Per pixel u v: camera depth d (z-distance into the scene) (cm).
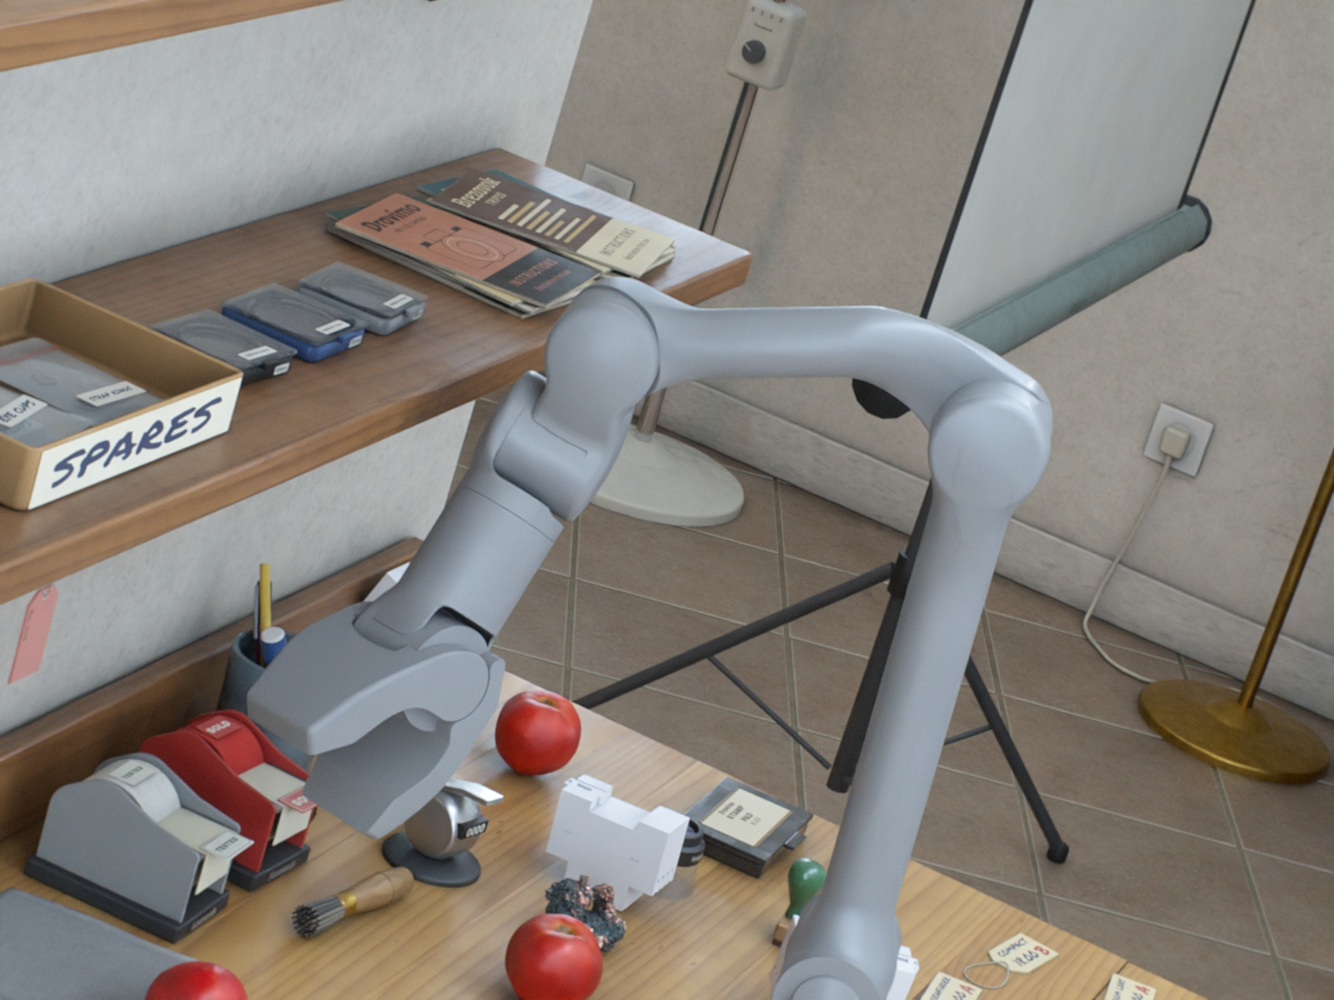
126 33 169.3
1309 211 544.5
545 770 271.7
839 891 228.1
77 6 164.9
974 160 383.6
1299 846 511.6
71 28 164.7
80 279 224.0
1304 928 487.3
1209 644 563.4
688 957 254.9
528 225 255.3
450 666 219.3
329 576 279.5
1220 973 467.6
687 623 521.4
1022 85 388.5
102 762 242.5
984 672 536.5
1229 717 537.3
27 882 238.3
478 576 220.5
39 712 244.6
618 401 219.2
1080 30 400.3
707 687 503.1
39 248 219.8
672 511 553.9
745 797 276.9
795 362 218.5
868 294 574.1
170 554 252.9
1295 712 557.6
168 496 197.9
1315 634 557.8
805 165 573.6
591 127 586.3
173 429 202.0
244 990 224.7
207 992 221.7
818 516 575.4
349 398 218.8
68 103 216.1
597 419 220.1
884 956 228.7
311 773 225.0
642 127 582.9
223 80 232.2
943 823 484.8
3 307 209.5
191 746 245.9
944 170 565.0
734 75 545.0
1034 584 572.3
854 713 455.5
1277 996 466.2
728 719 495.4
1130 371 560.4
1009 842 485.3
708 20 574.8
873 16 564.2
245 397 214.1
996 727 467.7
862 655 529.2
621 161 585.5
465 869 255.8
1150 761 524.0
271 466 207.9
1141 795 512.0
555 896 250.7
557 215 259.3
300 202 249.2
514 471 222.3
